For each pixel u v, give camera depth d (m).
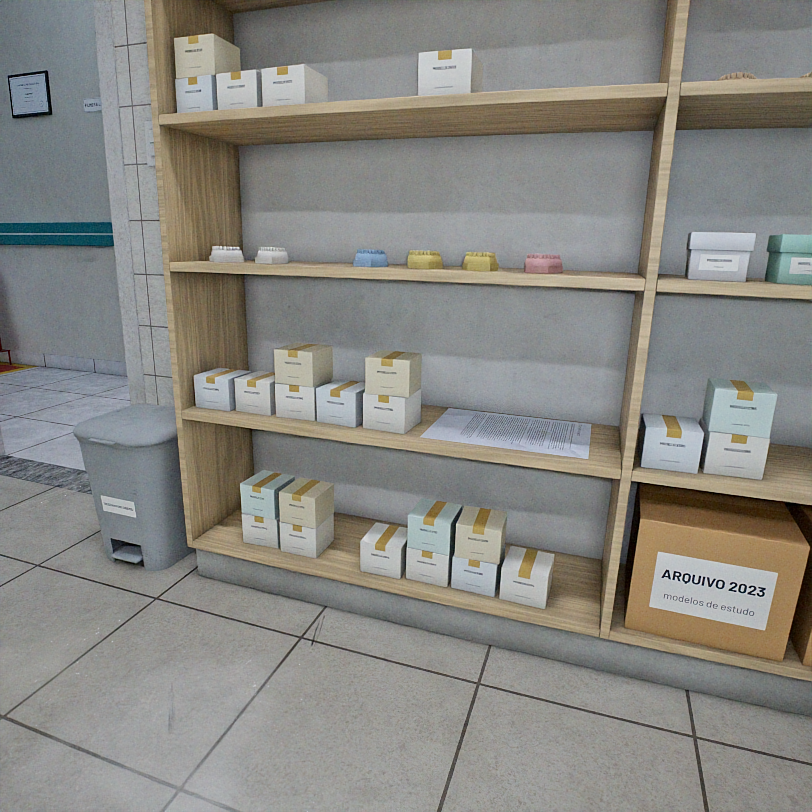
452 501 1.474
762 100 0.873
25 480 2.042
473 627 1.253
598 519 1.359
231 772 0.930
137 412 1.523
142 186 1.575
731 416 0.991
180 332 1.307
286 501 1.349
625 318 1.232
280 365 1.274
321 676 1.150
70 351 3.776
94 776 0.913
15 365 3.892
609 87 0.896
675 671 1.125
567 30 1.136
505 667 1.185
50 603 1.353
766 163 1.081
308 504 1.329
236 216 1.457
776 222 1.099
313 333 1.488
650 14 1.083
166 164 1.208
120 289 1.681
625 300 1.224
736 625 1.047
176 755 0.958
